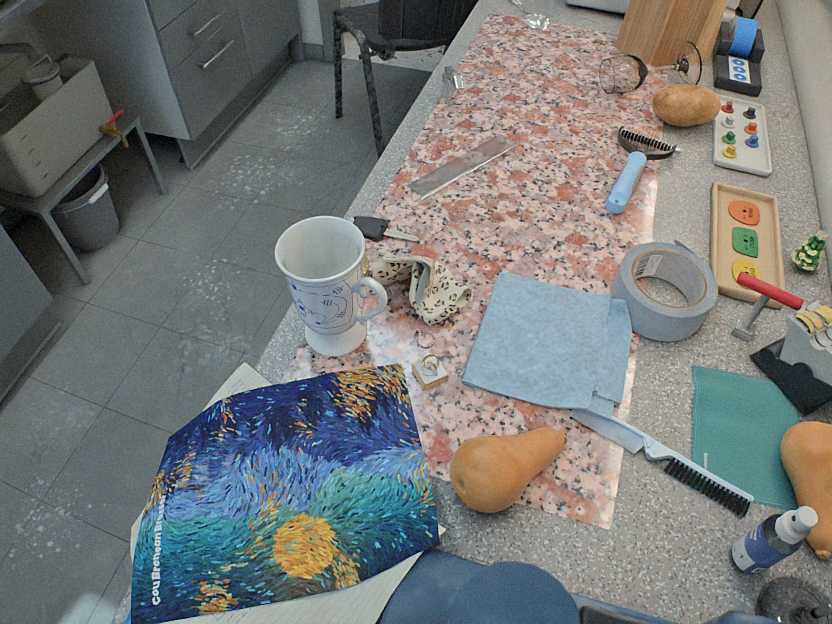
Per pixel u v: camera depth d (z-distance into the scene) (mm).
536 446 527
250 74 2376
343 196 2160
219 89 2204
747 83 944
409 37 1841
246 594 485
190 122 2094
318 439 576
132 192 2204
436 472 558
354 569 495
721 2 929
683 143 870
